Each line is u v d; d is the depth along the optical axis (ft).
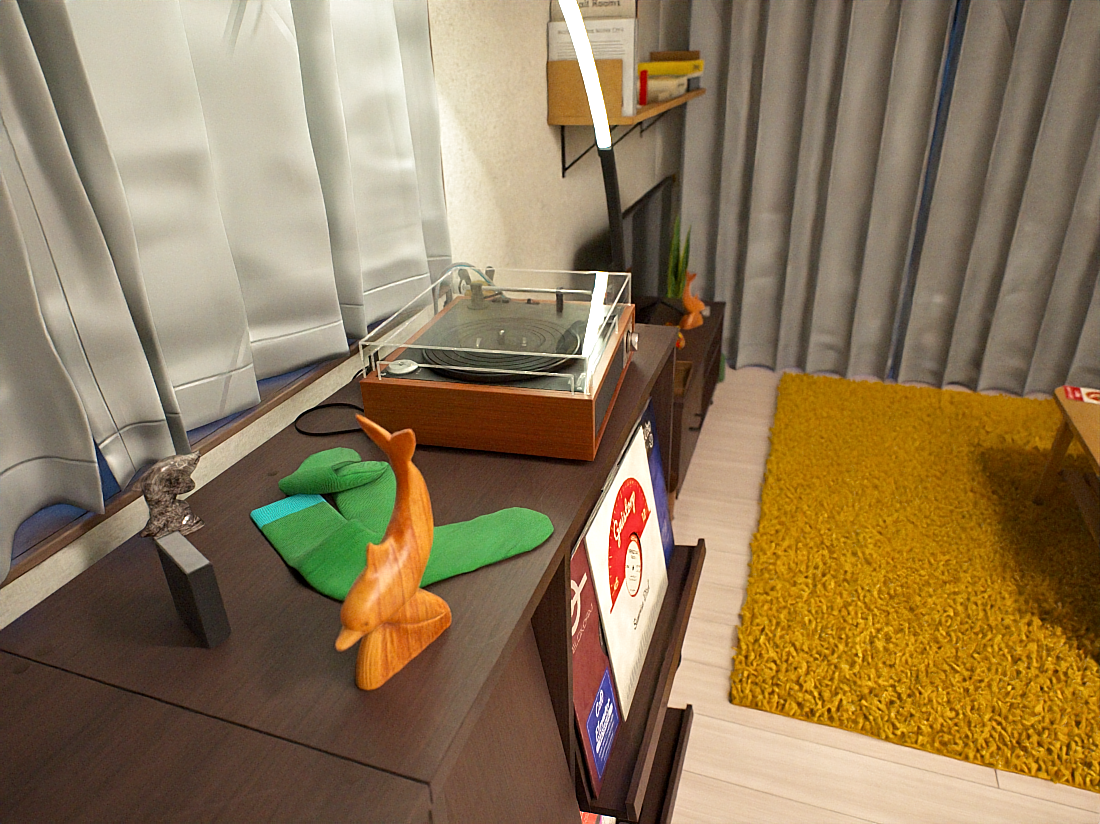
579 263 7.564
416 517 1.838
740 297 10.394
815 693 5.316
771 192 9.745
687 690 5.481
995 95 8.448
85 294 2.331
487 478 2.722
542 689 2.686
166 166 2.641
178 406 2.643
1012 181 8.815
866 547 6.813
